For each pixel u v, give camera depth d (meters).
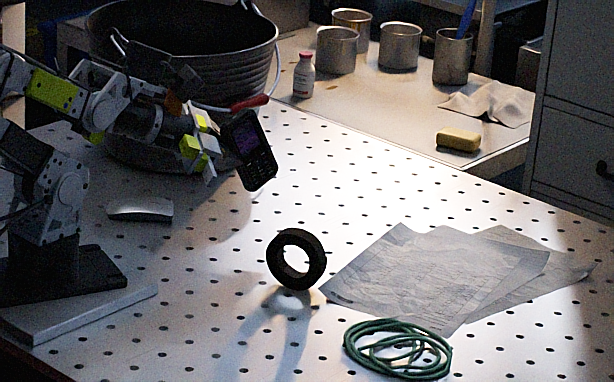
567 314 2.136
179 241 2.263
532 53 3.480
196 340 1.988
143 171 2.500
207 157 2.109
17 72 1.866
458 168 2.910
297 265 2.217
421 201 2.471
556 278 2.240
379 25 3.671
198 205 2.390
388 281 2.186
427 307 2.121
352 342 1.992
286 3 3.590
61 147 2.570
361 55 3.514
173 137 2.107
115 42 2.376
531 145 2.912
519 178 4.887
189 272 2.170
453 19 3.666
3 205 2.334
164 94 2.402
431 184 2.541
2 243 2.220
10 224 1.952
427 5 3.706
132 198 2.338
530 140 2.910
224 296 2.109
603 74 2.763
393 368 1.946
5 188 2.394
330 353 1.982
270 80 3.302
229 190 2.454
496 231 2.381
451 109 3.207
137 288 2.074
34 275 2.020
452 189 2.528
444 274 2.221
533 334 2.073
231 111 2.432
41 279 2.044
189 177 2.491
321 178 2.529
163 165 2.476
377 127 3.082
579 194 2.869
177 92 2.093
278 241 2.124
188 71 2.107
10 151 1.906
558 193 2.900
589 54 2.771
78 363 1.909
